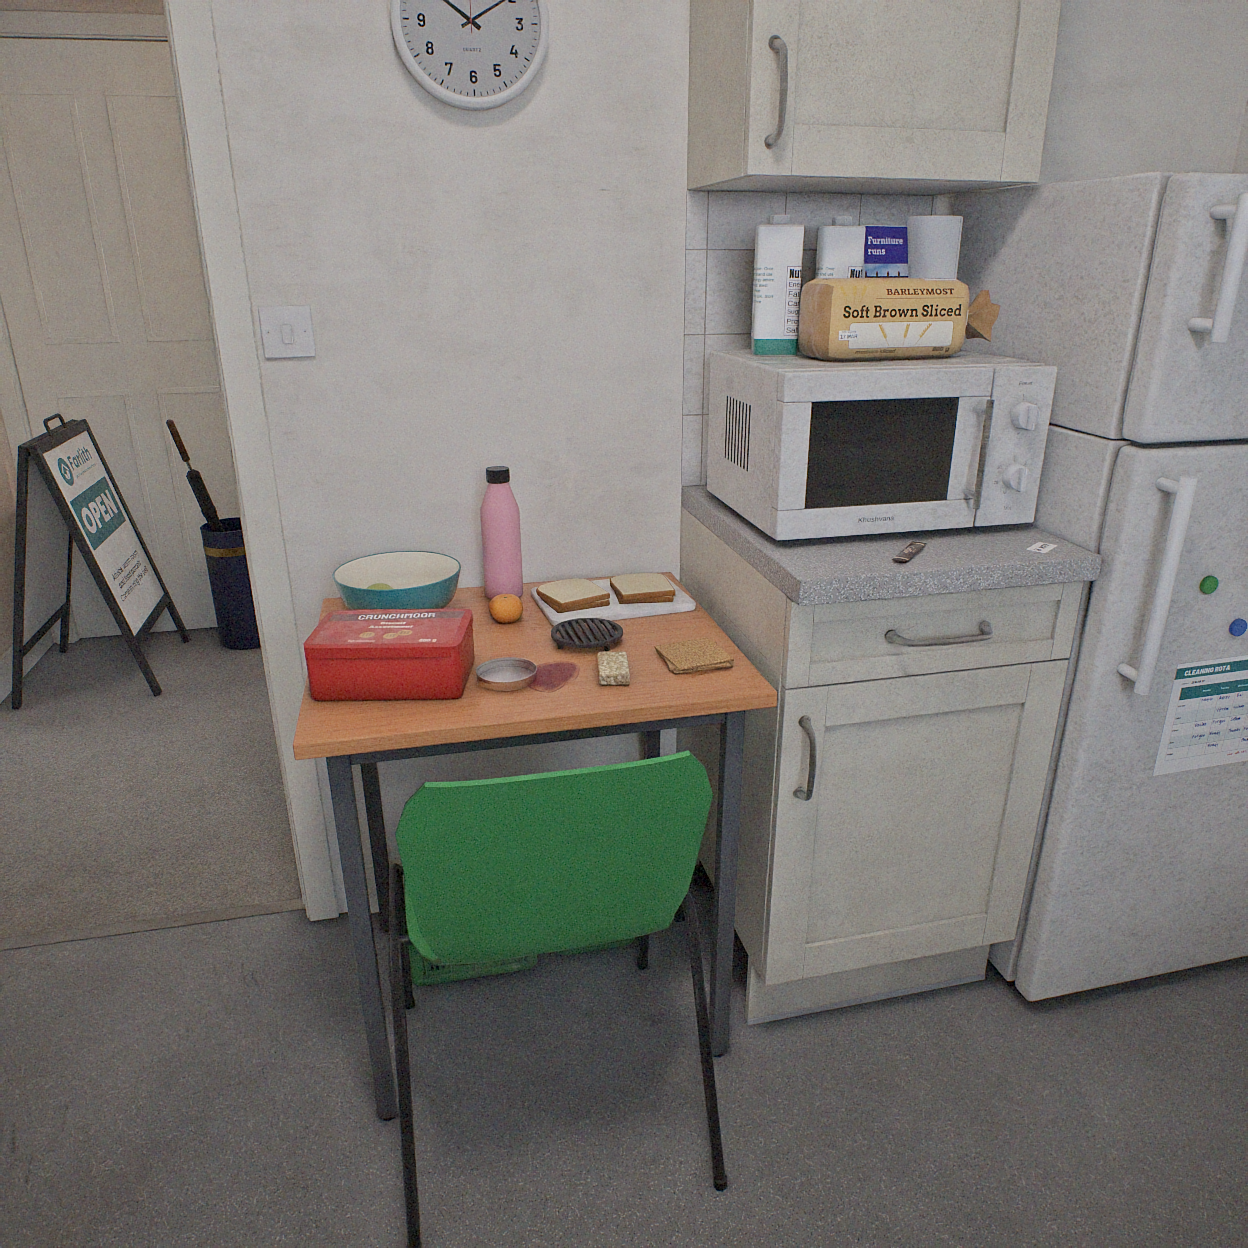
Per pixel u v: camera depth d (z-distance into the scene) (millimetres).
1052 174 1788
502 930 1181
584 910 1193
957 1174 1428
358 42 1449
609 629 1535
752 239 1696
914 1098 1561
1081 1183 1410
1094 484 1424
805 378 1345
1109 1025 1707
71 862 2180
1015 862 1637
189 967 1855
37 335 3085
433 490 1732
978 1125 1510
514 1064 1632
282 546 1689
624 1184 1416
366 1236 1338
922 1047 1664
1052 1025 1709
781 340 1535
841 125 1374
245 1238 1333
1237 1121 1509
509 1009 1754
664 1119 1526
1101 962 1711
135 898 2057
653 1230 1347
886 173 1408
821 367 1387
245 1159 1453
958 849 1604
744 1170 1438
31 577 2890
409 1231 1305
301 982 1818
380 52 1461
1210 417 1332
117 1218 1358
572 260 1643
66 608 3284
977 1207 1377
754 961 1645
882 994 1771
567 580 1720
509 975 1838
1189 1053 1643
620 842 1127
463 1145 1480
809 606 1350
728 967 1571
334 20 1431
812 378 1348
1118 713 1496
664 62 1561
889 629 1407
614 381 1737
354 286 1576
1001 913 1676
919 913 1638
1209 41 1764
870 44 1342
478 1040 1683
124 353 3166
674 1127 1511
